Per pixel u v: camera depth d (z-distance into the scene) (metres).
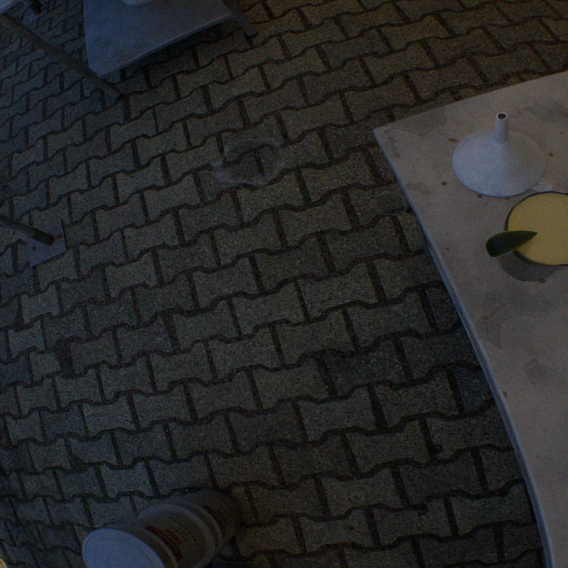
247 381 1.442
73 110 1.891
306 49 1.568
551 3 1.291
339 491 1.302
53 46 1.386
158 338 1.565
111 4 1.724
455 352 1.265
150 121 1.731
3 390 1.776
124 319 1.620
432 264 1.321
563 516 0.463
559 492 0.471
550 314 0.509
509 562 1.110
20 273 1.831
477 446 1.208
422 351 1.294
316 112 1.510
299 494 1.336
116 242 1.684
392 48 1.465
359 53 1.496
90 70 1.599
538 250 0.399
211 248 1.552
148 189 1.679
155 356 1.558
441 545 1.182
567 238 0.392
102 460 1.572
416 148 0.589
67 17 2.098
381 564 1.223
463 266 0.550
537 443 0.491
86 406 1.623
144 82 1.782
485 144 0.506
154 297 1.594
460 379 1.250
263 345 1.444
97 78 1.638
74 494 1.593
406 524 1.226
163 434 1.507
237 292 1.502
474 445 1.209
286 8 1.629
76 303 1.705
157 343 1.564
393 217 1.379
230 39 1.682
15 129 2.012
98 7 1.751
